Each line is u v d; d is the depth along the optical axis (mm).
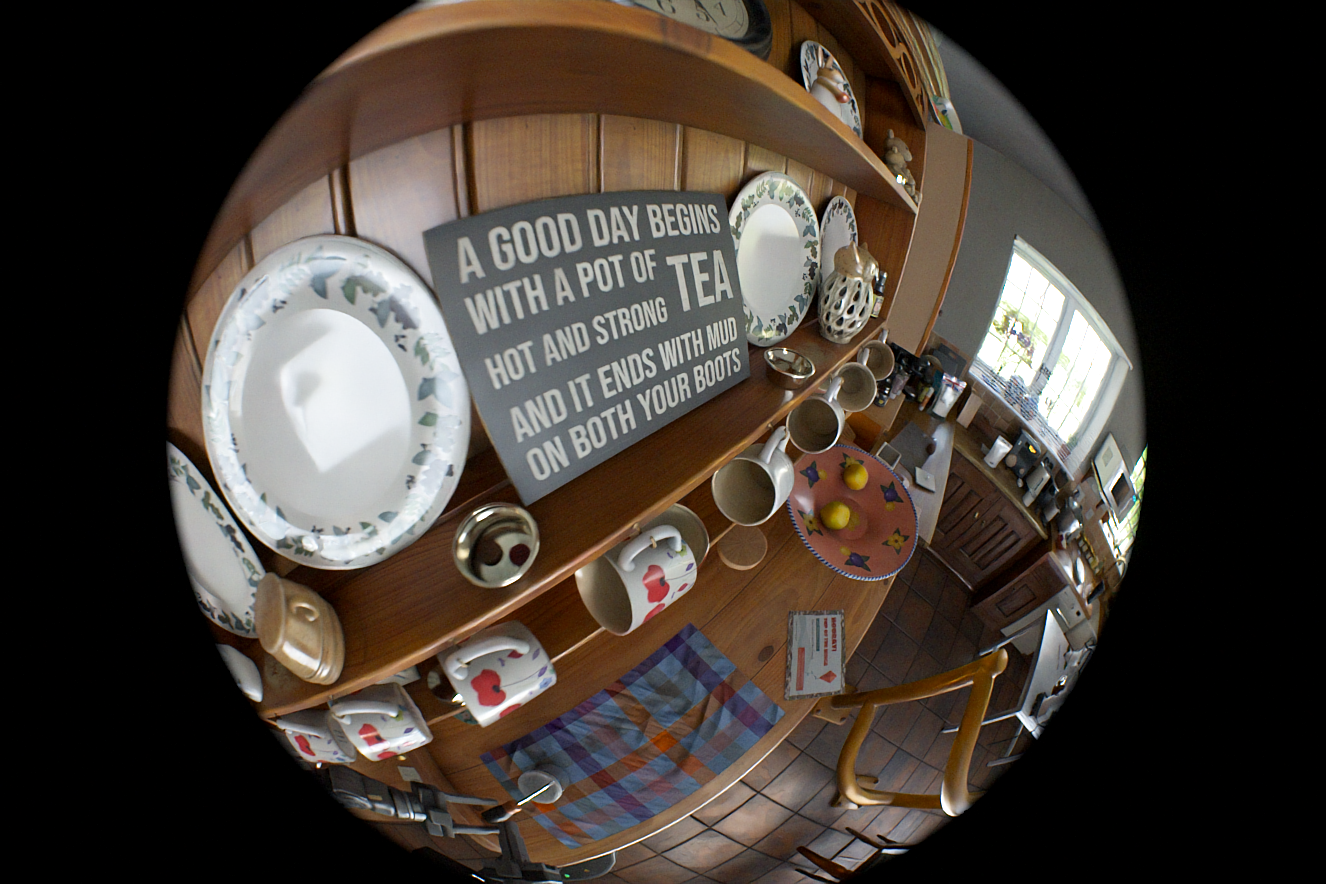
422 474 211
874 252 551
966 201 405
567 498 258
